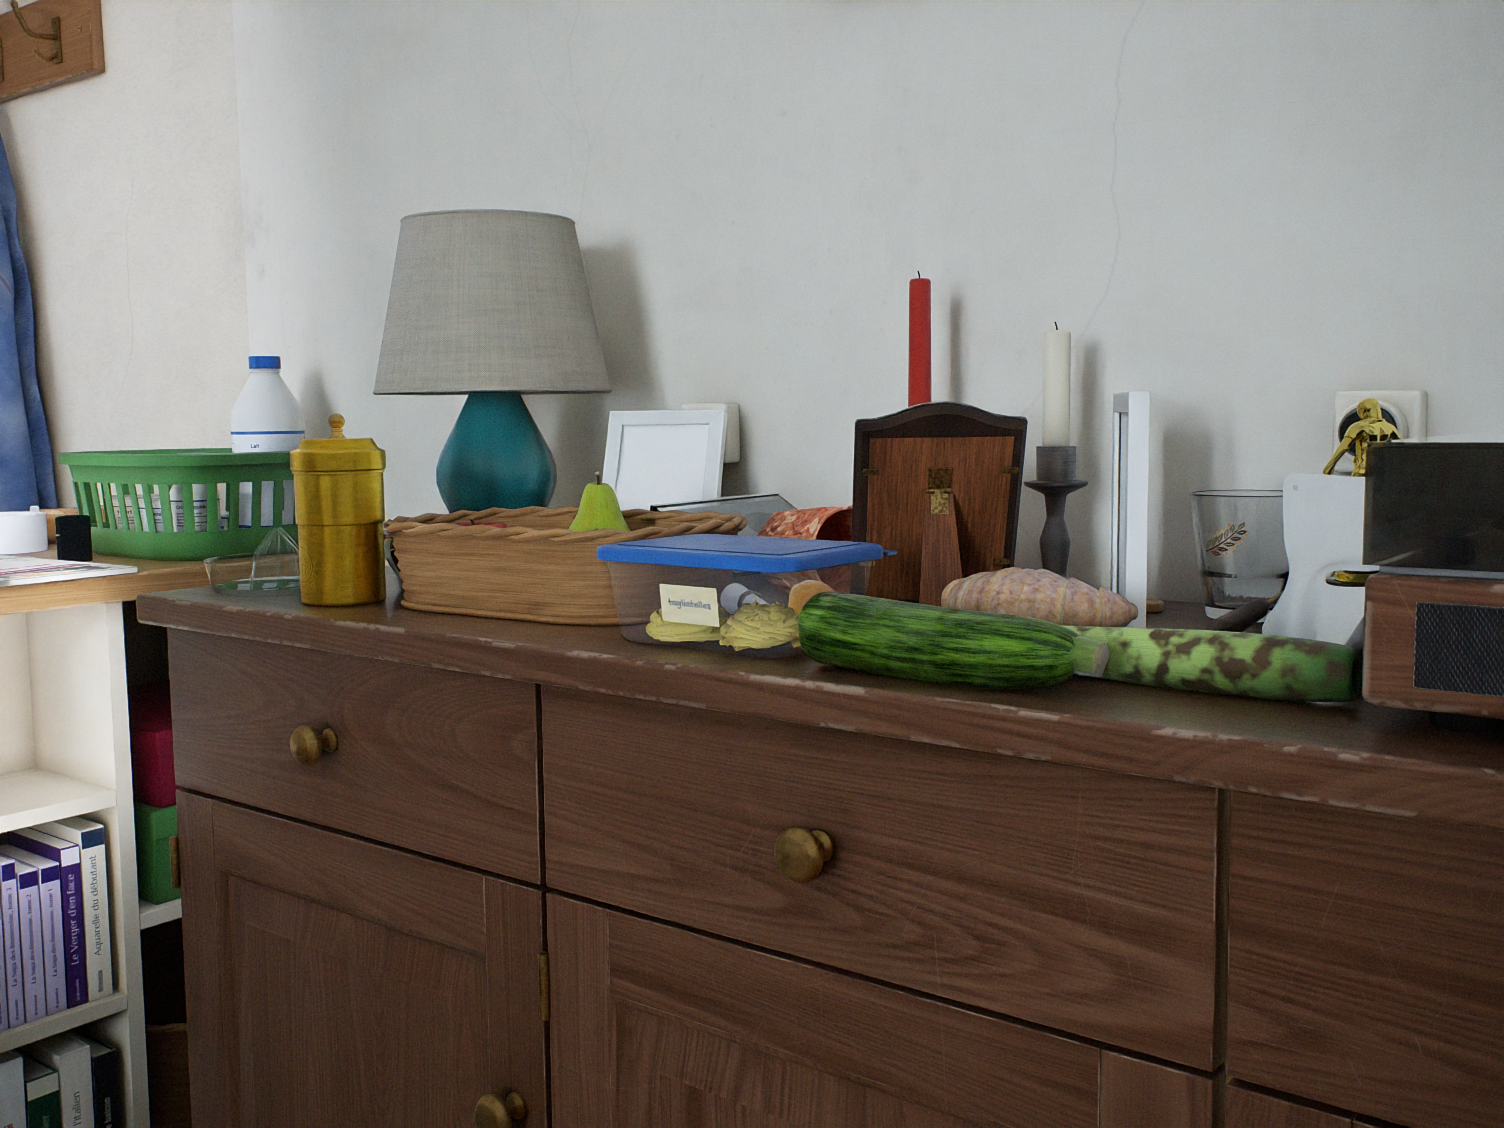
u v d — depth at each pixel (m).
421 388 1.374
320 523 1.222
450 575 1.169
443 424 1.789
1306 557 0.954
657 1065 1.002
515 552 1.121
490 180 1.698
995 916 0.821
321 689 1.205
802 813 0.900
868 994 0.881
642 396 1.579
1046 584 0.941
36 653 1.739
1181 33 1.178
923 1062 0.860
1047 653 0.802
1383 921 0.689
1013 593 0.943
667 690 0.935
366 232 1.849
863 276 1.388
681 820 0.965
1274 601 1.024
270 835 1.271
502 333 1.372
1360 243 1.107
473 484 1.431
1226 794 0.743
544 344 1.388
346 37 1.839
